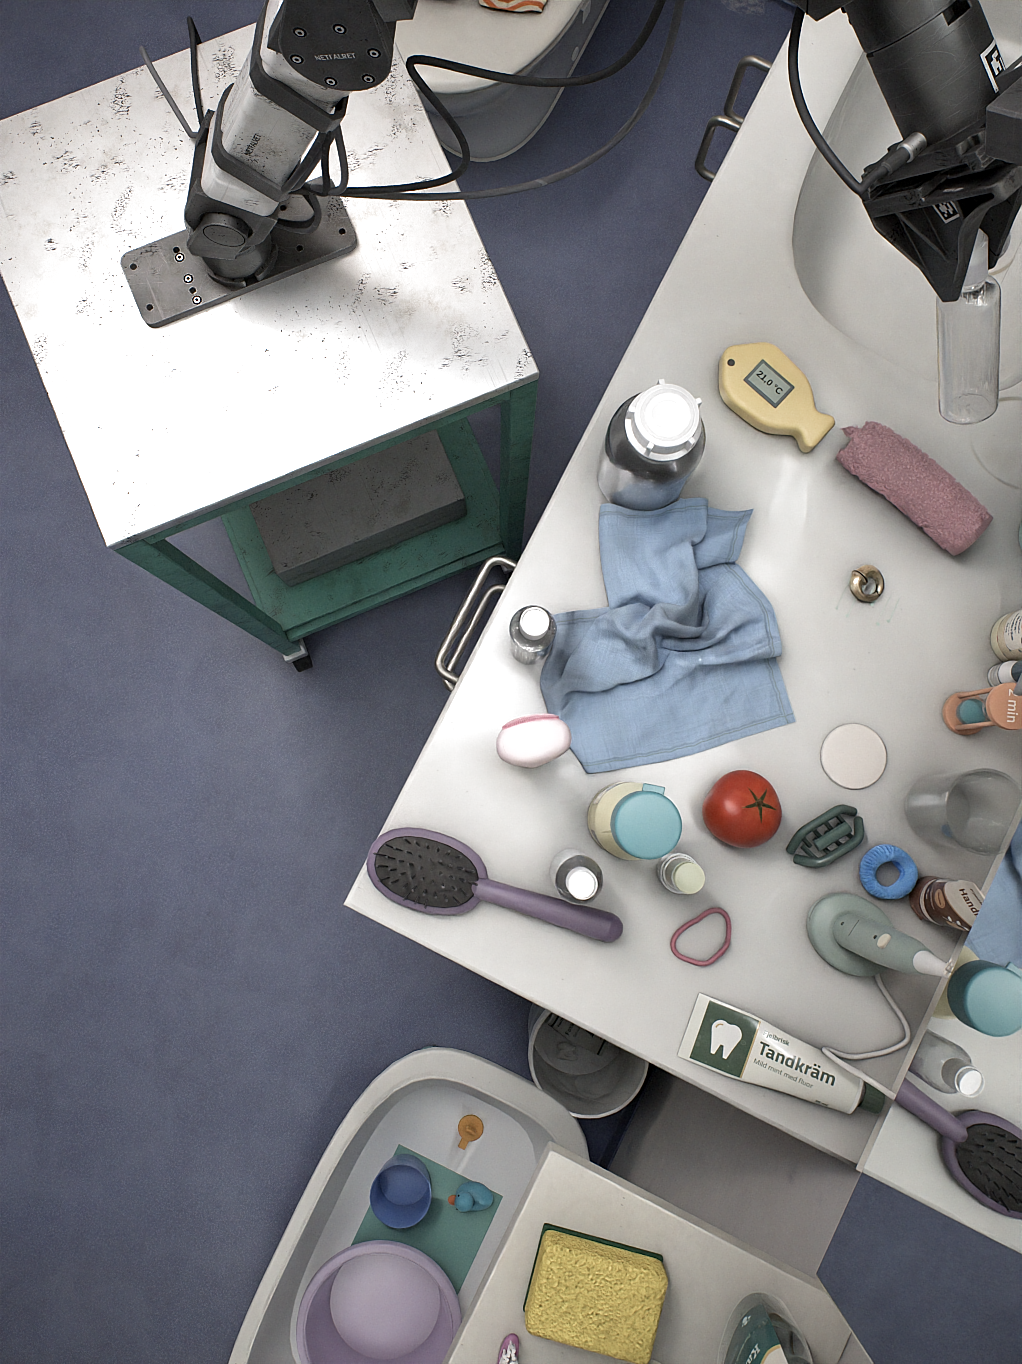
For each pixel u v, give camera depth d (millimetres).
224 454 937
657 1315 768
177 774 1791
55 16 1929
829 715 943
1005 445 968
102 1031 1748
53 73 1918
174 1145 1730
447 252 957
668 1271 809
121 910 1768
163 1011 1752
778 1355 722
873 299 1115
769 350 952
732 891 927
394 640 1815
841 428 951
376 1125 1669
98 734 1798
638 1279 770
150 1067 1743
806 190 1072
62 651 1812
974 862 930
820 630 950
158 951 1762
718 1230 829
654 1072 1688
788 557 957
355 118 969
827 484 964
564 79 679
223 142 748
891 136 1132
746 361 950
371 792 1789
